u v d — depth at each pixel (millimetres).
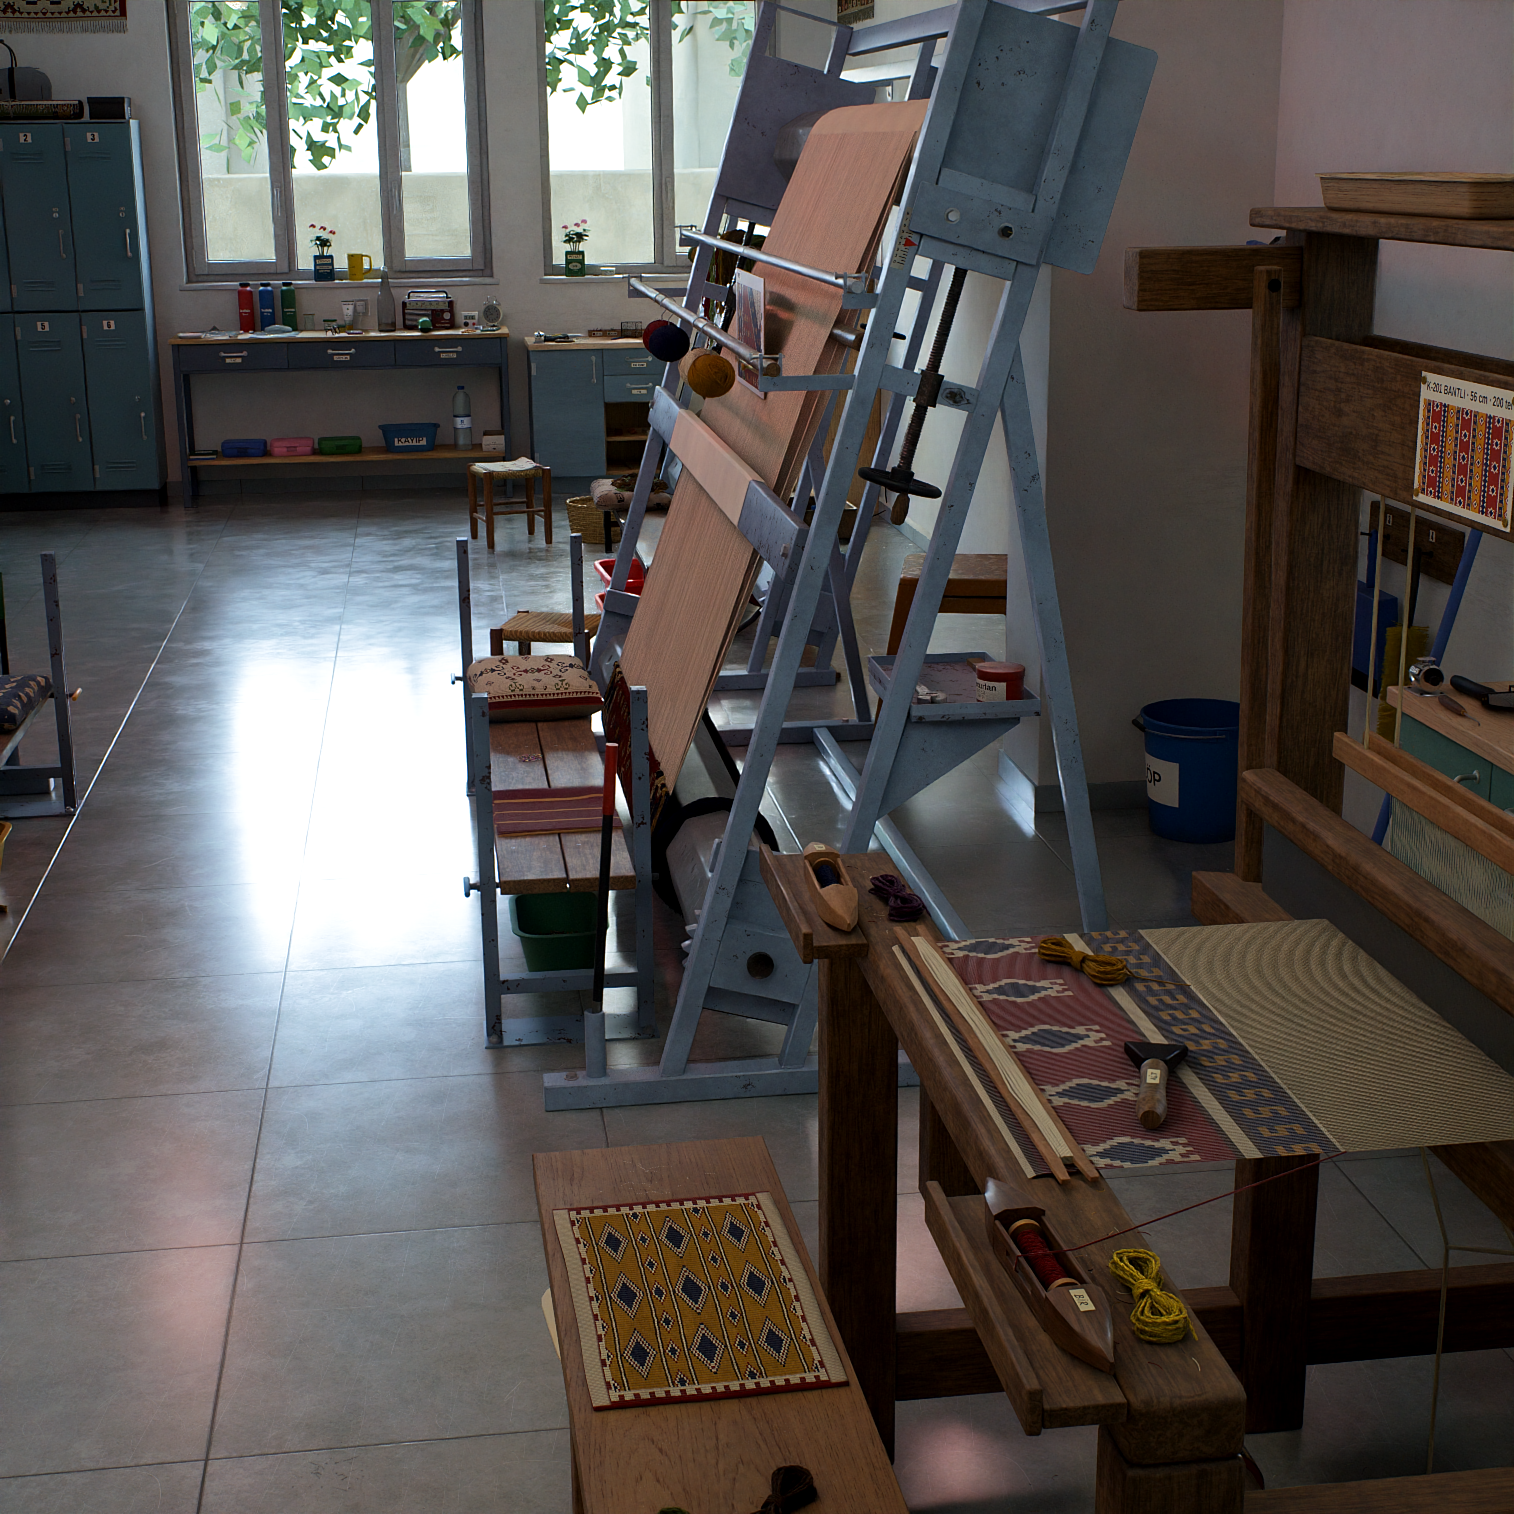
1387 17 4668
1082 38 3588
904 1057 4028
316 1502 2807
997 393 3715
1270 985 2255
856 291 3627
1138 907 4952
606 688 5971
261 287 10750
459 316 10993
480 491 11041
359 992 4502
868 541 9540
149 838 5525
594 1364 2096
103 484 10564
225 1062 4163
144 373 10456
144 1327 3228
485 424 11151
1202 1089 2008
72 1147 3815
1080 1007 2202
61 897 5094
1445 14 4406
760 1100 3973
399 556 9306
